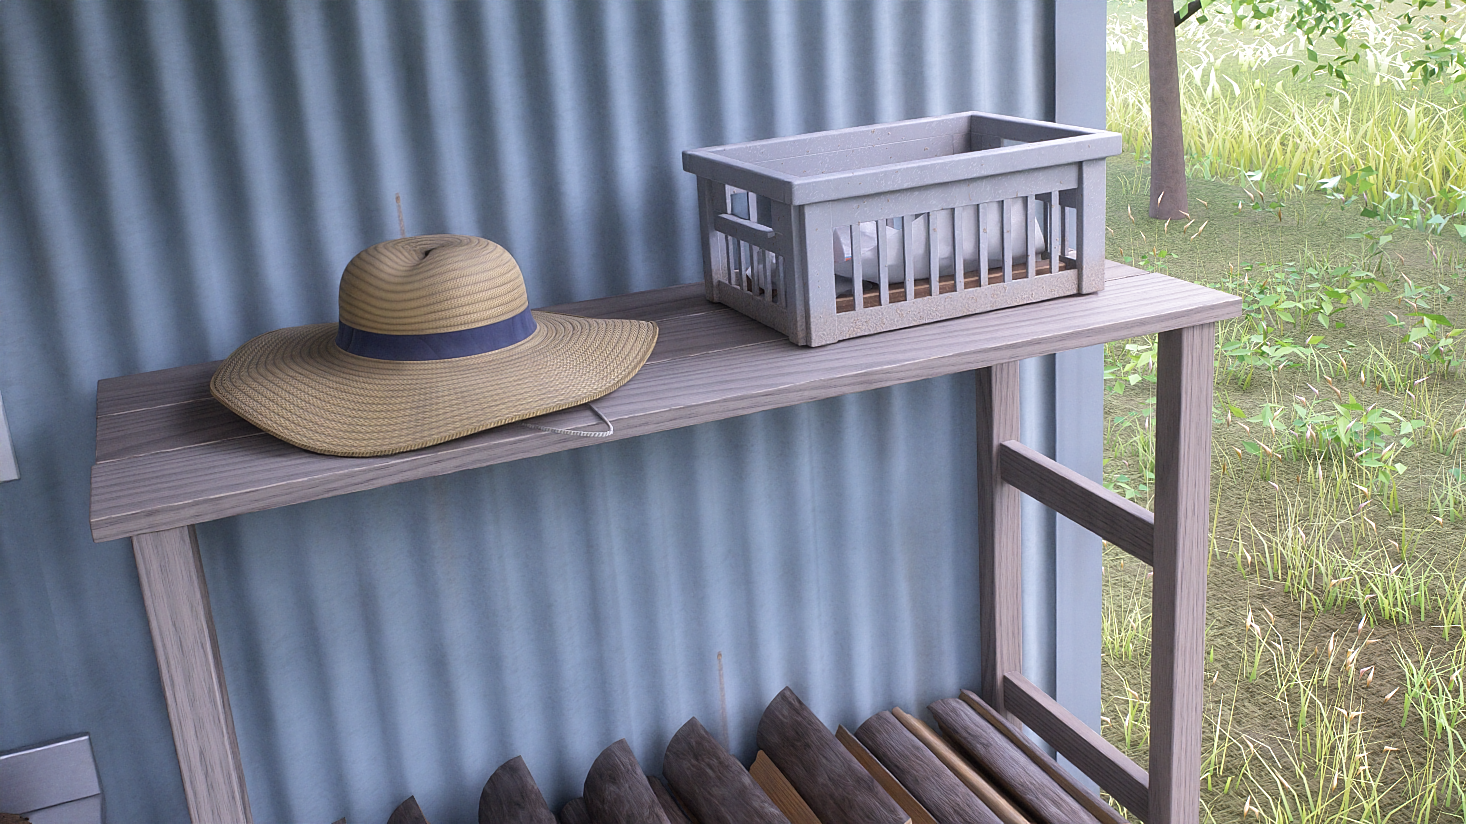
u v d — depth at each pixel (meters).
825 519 1.824
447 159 1.519
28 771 1.498
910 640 1.915
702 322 1.476
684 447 1.716
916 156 1.613
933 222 1.377
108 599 1.514
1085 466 1.932
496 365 1.244
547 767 1.769
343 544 1.601
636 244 1.625
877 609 1.889
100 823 1.482
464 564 1.660
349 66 1.464
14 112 1.358
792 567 1.815
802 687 1.866
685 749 1.707
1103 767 1.710
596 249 1.621
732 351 1.370
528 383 1.216
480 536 1.646
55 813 1.505
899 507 1.844
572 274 1.601
